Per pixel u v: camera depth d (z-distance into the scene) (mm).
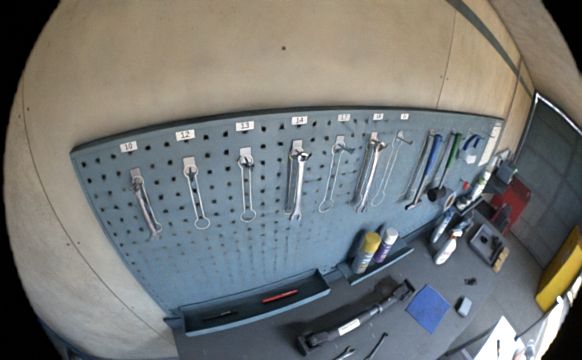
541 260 1929
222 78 371
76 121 254
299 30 377
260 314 712
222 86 380
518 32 585
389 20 435
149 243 450
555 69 543
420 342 767
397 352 739
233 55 355
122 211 374
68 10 111
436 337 775
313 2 350
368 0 384
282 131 460
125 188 383
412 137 680
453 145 793
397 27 455
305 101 478
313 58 426
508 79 975
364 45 453
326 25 391
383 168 694
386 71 523
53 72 167
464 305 874
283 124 452
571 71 293
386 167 699
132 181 355
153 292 545
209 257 568
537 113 1894
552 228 1772
